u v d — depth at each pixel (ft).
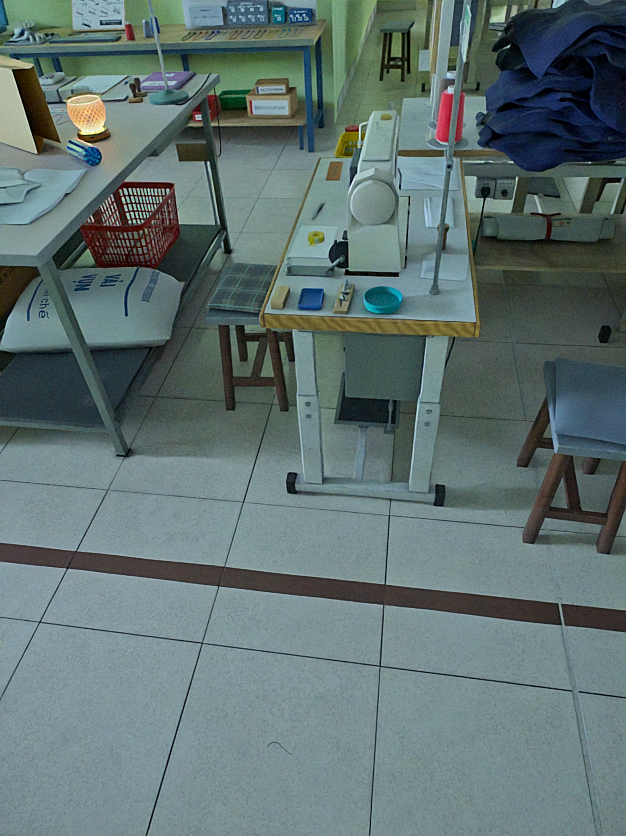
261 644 5.222
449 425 7.129
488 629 5.213
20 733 4.775
